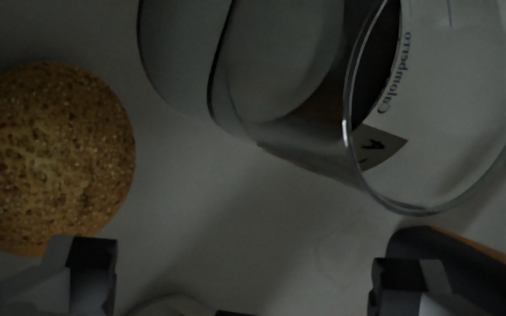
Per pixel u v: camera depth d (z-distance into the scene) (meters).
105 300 0.233
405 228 0.567
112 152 0.405
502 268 0.522
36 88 0.391
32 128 0.386
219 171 0.485
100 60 0.433
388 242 0.562
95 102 0.400
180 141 0.467
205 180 0.481
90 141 0.397
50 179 0.390
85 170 0.397
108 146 0.403
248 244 0.506
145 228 0.468
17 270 0.434
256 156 0.496
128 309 0.473
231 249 0.501
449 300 0.226
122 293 0.469
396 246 0.558
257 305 0.520
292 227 0.521
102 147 0.401
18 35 0.409
